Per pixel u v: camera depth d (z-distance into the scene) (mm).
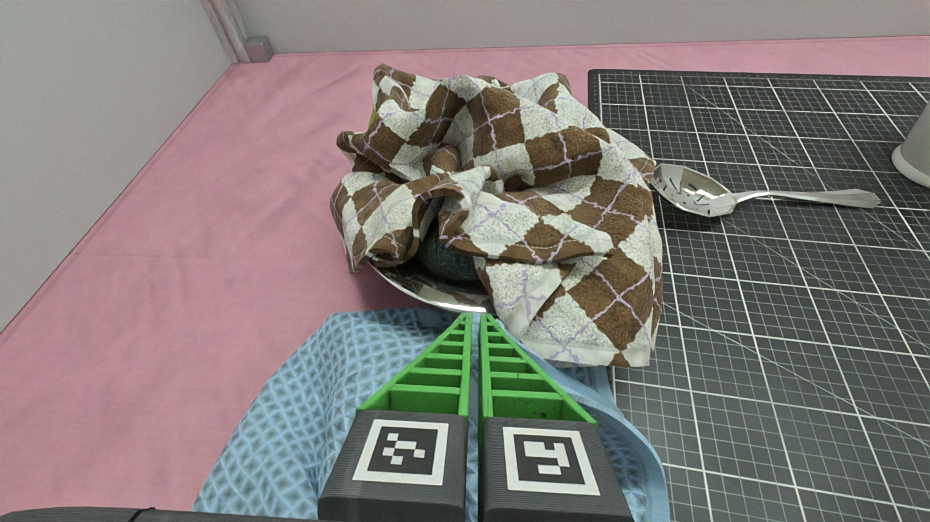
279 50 626
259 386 297
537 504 65
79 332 337
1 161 338
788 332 293
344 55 612
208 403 292
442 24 576
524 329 206
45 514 58
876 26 531
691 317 306
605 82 513
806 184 382
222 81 587
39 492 263
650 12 541
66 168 389
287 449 246
